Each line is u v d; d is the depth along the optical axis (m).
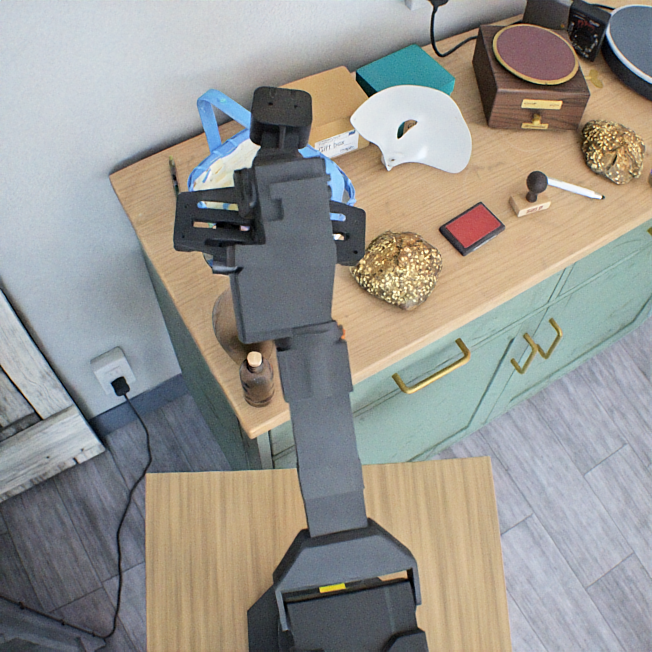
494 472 1.785
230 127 1.144
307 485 0.515
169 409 1.850
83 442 1.627
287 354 0.504
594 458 1.799
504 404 1.681
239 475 1.026
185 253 1.038
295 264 0.492
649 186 1.110
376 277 0.988
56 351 1.430
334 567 0.517
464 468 1.034
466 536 0.989
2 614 1.010
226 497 1.012
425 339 0.986
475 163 1.118
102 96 0.998
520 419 1.848
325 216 0.494
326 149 1.089
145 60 0.988
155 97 1.055
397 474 1.030
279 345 0.505
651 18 1.235
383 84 1.076
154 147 1.139
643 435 1.826
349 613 0.520
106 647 1.575
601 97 1.197
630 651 1.571
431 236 1.055
